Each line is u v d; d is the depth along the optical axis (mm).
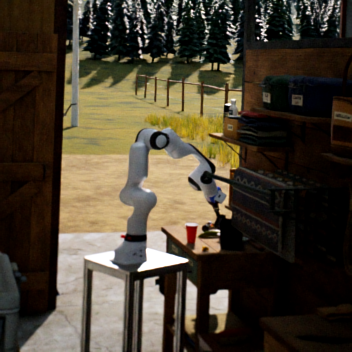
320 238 4092
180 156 4547
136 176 4391
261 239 4155
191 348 4856
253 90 5415
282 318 3682
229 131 5203
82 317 4435
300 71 4701
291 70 4826
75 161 15551
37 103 6097
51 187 6143
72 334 5735
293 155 4753
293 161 4750
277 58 5038
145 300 6625
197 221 10062
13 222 6052
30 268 6100
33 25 6234
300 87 4048
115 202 11191
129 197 4415
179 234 5127
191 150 4594
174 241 5049
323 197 4074
